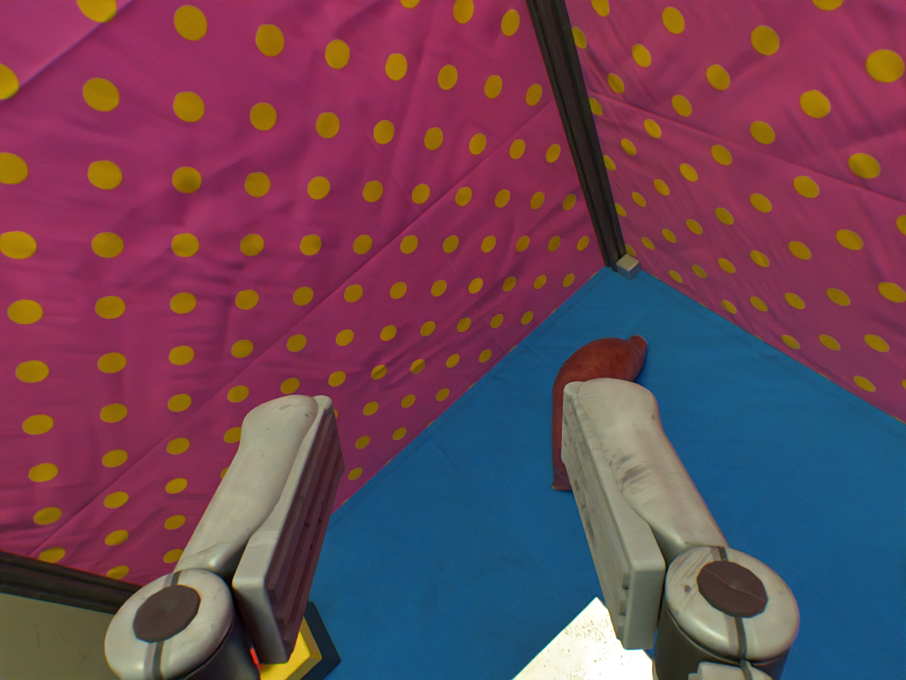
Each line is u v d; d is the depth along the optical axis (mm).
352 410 575
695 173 457
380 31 392
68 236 355
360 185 445
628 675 452
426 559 576
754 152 392
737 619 56
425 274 531
